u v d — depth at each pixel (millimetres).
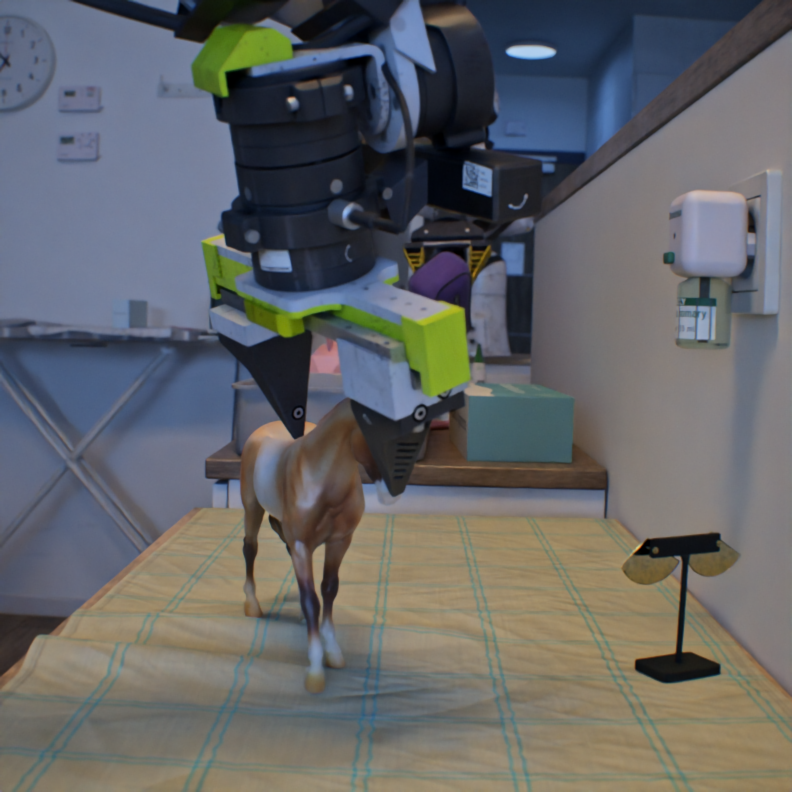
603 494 1142
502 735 499
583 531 1001
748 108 670
